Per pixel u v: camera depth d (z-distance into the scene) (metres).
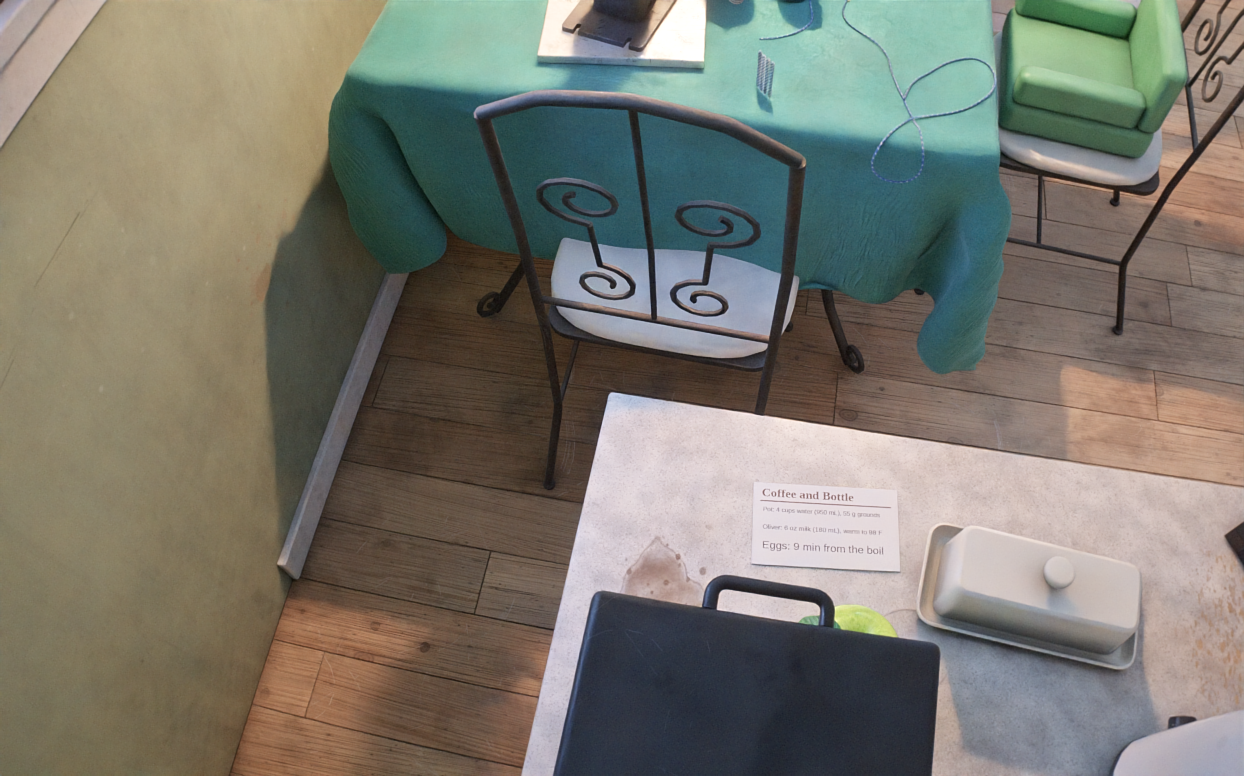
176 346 1.248
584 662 0.464
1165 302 2.040
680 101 1.293
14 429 0.945
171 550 1.300
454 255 2.104
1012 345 1.983
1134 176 1.636
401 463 1.850
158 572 1.271
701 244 1.517
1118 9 1.661
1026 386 1.932
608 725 0.448
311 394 1.708
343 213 1.721
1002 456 0.853
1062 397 1.919
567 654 0.766
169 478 1.274
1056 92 1.561
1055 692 0.743
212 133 1.247
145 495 1.218
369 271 1.889
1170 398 1.915
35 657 1.014
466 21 1.396
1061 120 1.612
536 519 1.792
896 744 0.441
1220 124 1.477
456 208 1.525
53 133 0.935
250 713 1.600
